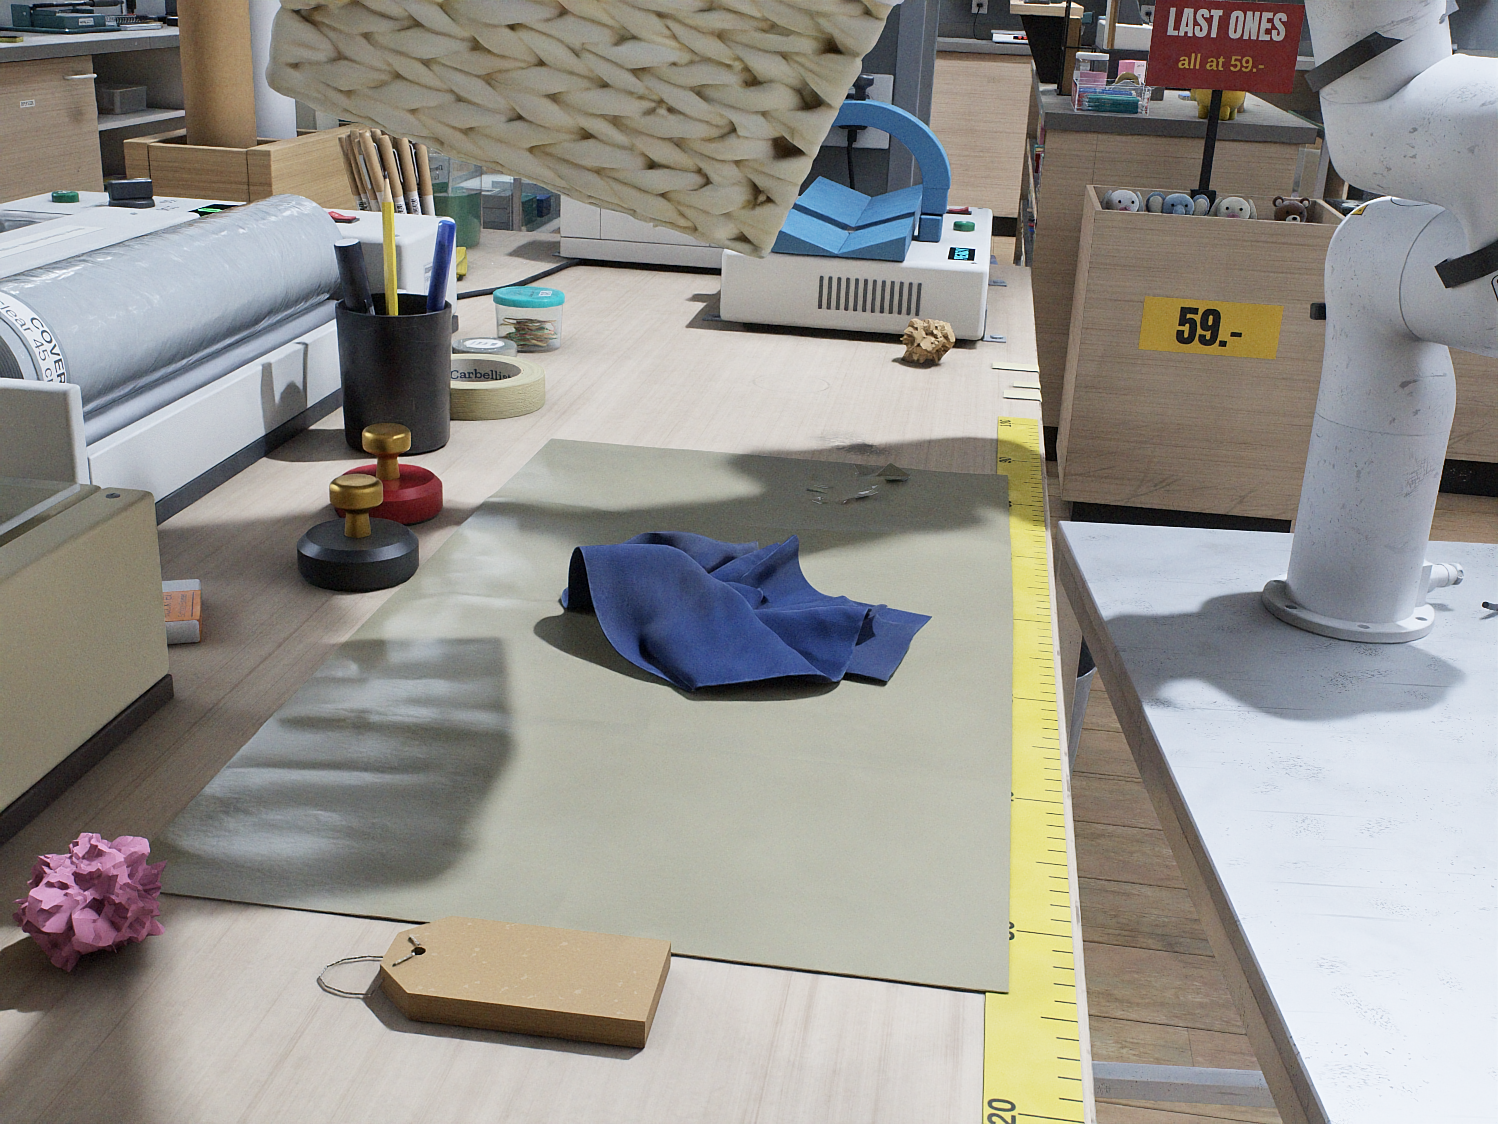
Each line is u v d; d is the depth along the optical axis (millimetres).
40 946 545
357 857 605
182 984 529
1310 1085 716
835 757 696
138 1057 494
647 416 1205
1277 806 955
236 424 1022
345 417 1090
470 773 670
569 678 762
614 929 567
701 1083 494
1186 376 3667
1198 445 3716
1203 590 1288
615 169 654
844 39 628
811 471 1088
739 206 666
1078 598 1328
